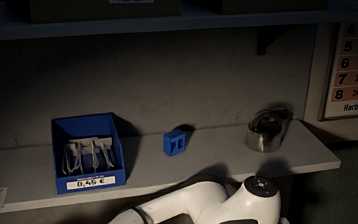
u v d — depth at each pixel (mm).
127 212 883
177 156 1103
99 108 1133
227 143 1164
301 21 895
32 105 1087
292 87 1246
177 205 934
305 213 1503
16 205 927
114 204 1279
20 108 1083
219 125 1244
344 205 1534
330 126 1359
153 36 1083
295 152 1127
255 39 1152
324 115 1322
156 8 835
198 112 1209
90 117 1112
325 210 1521
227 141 1173
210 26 853
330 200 1505
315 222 1536
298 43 1187
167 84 1149
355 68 1273
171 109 1185
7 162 1065
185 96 1177
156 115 1182
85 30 799
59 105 1104
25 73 1047
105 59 1079
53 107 1102
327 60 1249
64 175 1015
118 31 815
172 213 939
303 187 1446
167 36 1091
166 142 1093
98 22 803
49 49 1036
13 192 958
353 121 1373
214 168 1056
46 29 782
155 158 1093
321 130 1357
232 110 1232
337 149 1408
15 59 1027
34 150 1118
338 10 922
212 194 902
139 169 1048
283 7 894
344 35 1215
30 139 1126
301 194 1458
